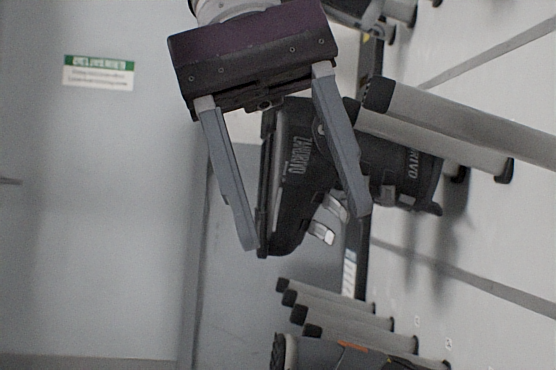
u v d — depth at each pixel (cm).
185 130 256.5
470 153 95.0
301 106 108.7
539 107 88.3
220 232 233.0
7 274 248.6
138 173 254.3
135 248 253.7
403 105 74.7
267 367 233.8
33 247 249.8
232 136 234.2
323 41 39.6
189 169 256.4
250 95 41.7
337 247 237.2
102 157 253.1
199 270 232.0
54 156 251.2
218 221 233.0
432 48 138.5
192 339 230.0
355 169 37.7
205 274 232.2
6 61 250.1
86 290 251.5
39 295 249.7
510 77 98.3
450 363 113.5
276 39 39.8
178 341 254.6
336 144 38.4
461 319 110.1
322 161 108.4
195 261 230.6
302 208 107.6
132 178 254.1
